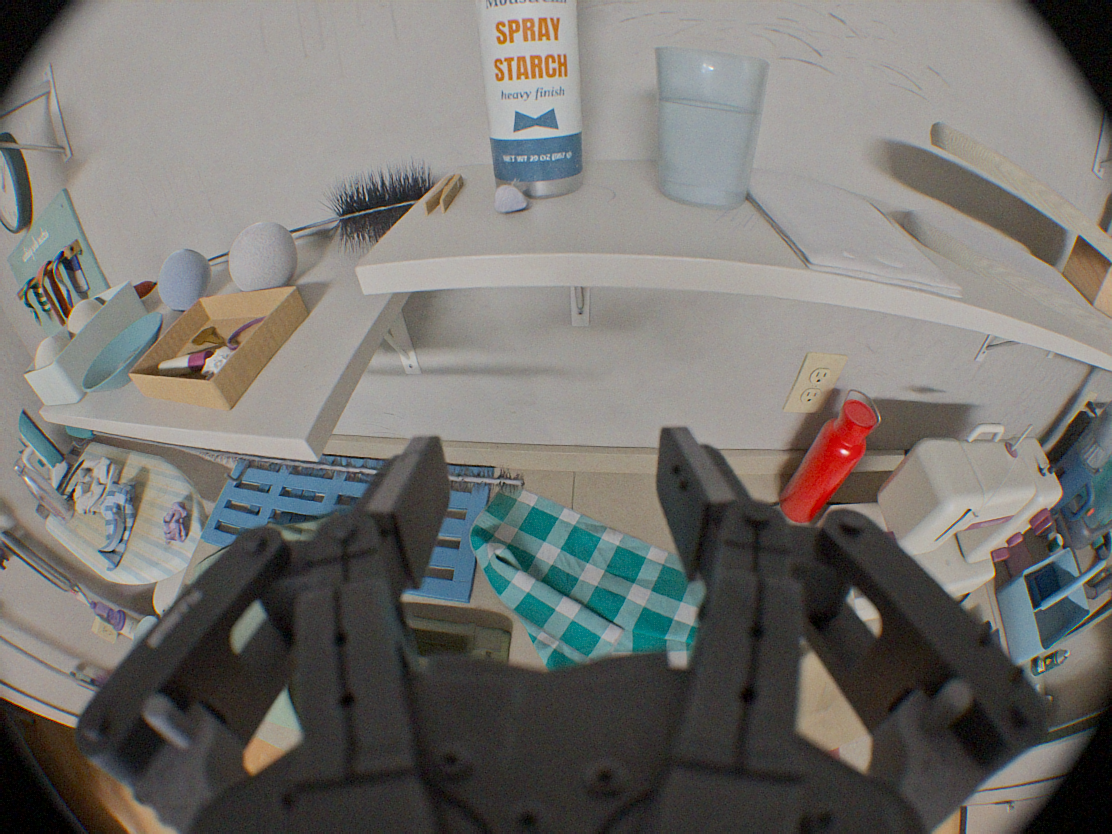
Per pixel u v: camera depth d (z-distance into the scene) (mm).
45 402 260
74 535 592
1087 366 346
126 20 143
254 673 54
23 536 564
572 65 203
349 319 287
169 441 236
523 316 495
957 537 426
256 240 284
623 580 554
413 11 240
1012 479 287
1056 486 259
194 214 385
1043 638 307
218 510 635
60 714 449
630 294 459
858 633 58
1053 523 446
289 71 270
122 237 393
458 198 282
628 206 249
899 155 273
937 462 324
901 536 364
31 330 551
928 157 260
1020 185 144
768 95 272
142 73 214
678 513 92
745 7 212
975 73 161
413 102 311
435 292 478
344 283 330
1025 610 326
